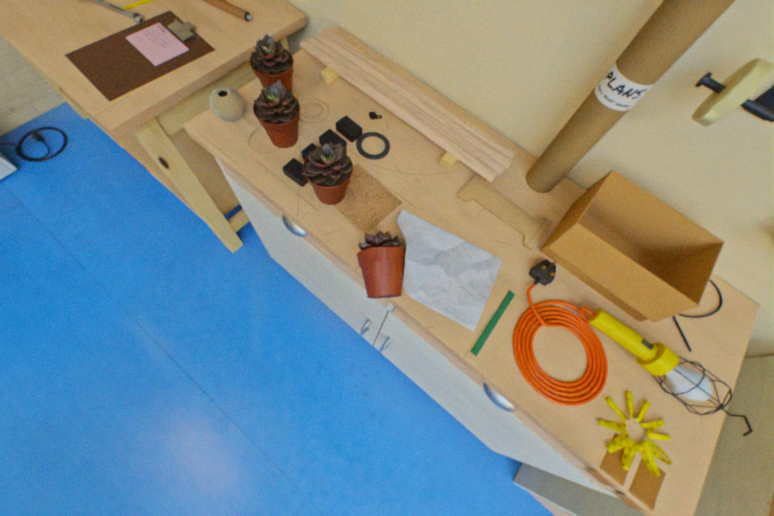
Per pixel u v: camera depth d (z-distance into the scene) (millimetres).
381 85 846
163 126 945
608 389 639
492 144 804
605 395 634
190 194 1169
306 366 1454
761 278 707
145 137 912
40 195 1644
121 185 1708
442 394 1170
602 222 784
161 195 1707
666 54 481
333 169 642
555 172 736
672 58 486
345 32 968
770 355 820
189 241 1625
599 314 645
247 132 794
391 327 954
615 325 635
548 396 617
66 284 1491
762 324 777
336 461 1326
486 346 649
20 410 1291
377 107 866
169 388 1370
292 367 1447
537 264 703
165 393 1362
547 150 729
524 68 721
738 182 615
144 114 824
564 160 701
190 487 1249
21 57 1628
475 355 639
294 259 1200
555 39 645
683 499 577
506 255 732
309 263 1075
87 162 1740
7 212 1594
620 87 543
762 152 564
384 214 738
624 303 689
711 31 504
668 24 457
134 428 1304
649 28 480
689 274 660
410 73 932
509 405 696
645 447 594
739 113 548
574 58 647
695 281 630
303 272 1269
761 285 717
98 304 1471
